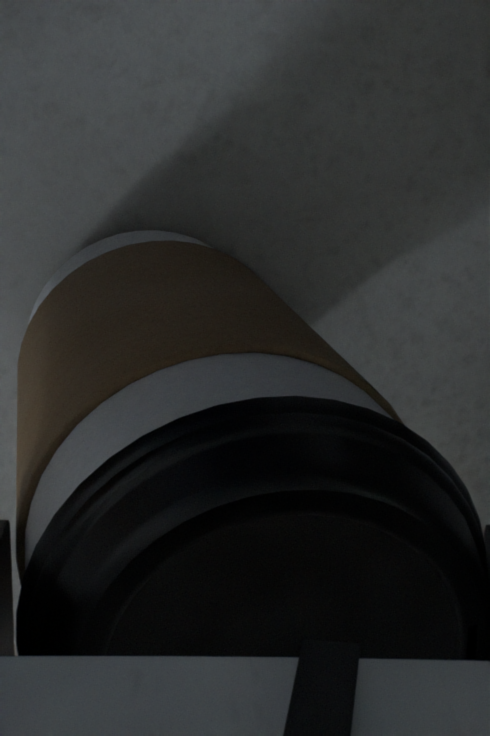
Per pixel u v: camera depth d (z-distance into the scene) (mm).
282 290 304
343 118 291
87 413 223
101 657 159
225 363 221
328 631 209
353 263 305
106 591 197
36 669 157
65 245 290
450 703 151
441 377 321
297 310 307
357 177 297
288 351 226
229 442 201
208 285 251
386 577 206
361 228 302
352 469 199
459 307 315
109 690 153
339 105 290
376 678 155
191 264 262
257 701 151
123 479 201
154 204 291
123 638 203
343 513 198
